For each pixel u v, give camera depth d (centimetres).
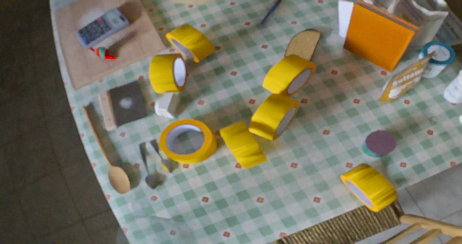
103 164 78.4
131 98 81.7
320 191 76.9
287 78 72.6
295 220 75.3
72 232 146.7
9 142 158.4
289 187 77.2
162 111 76.1
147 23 86.7
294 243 103.7
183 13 89.5
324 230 104.3
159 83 74.5
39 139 158.8
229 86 83.4
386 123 80.9
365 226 104.5
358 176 67.7
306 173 78.0
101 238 146.3
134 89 82.3
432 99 82.6
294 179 77.6
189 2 81.5
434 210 150.1
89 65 83.5
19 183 152.6
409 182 77.4
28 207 149.4
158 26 88.4
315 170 78.1
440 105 82.2
